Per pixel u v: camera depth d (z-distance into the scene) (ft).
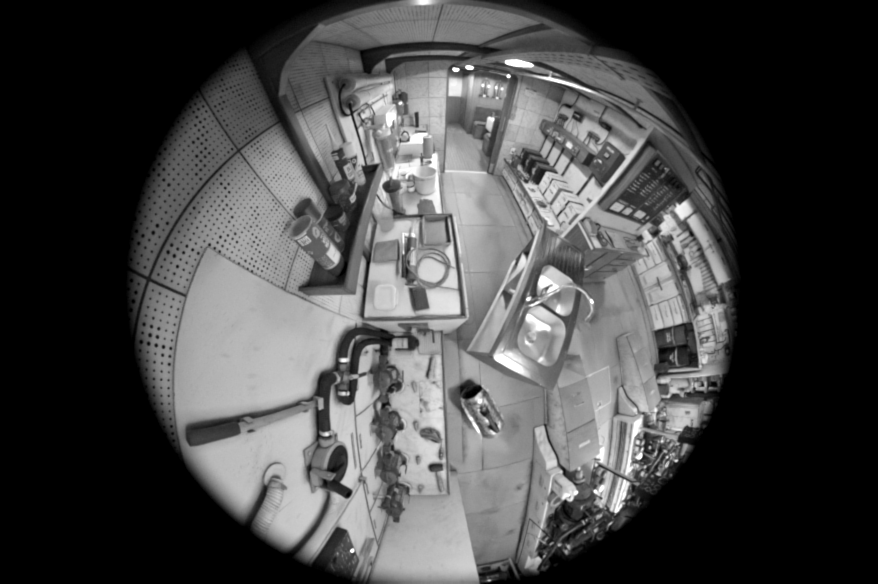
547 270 3.533
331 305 1.869
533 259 3.234
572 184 5.372
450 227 3.262
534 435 3.739
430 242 3.095
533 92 3.845
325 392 1.235
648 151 1.030
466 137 11.866
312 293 1.359
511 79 3.571
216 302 0.458
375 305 2.357
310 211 1.018
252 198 0.682
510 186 8.053
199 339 0.318
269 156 0.713
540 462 2.942
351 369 2.006
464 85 9.259
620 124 1.915
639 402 2.766
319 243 1.041
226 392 0.393
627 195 2.157
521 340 3.198
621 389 3.843
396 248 2.995
